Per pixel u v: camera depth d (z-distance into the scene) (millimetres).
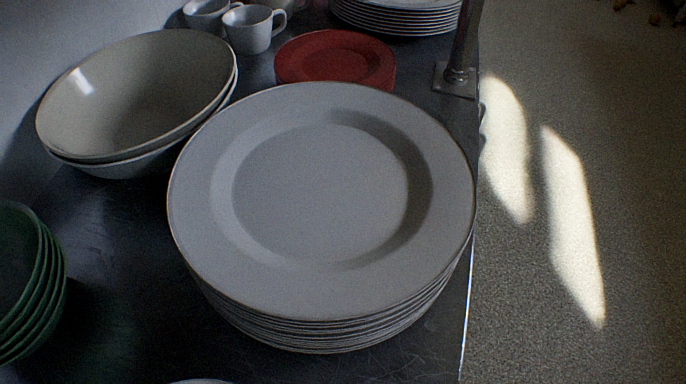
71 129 428
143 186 455
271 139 386
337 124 401
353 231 323
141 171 387
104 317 352
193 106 498
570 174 1164
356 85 418
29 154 417
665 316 864
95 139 449
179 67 508
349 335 290
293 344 312
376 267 292
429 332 357
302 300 271
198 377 324
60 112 420
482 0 476
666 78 1606
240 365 334
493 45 1628
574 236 1020
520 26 1775
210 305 367
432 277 282
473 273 950
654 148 1269
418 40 671
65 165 476
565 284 930
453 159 356
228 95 414
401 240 311
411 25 637
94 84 469
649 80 1575
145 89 507
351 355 343
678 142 1303
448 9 624
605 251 990
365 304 269
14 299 299
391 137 385
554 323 866
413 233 312
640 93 1495
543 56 1605
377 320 284
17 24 356
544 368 800
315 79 523
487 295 914
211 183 338
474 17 496
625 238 1017
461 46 536
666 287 916
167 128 481
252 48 617
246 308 272
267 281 281
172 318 357
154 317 356
